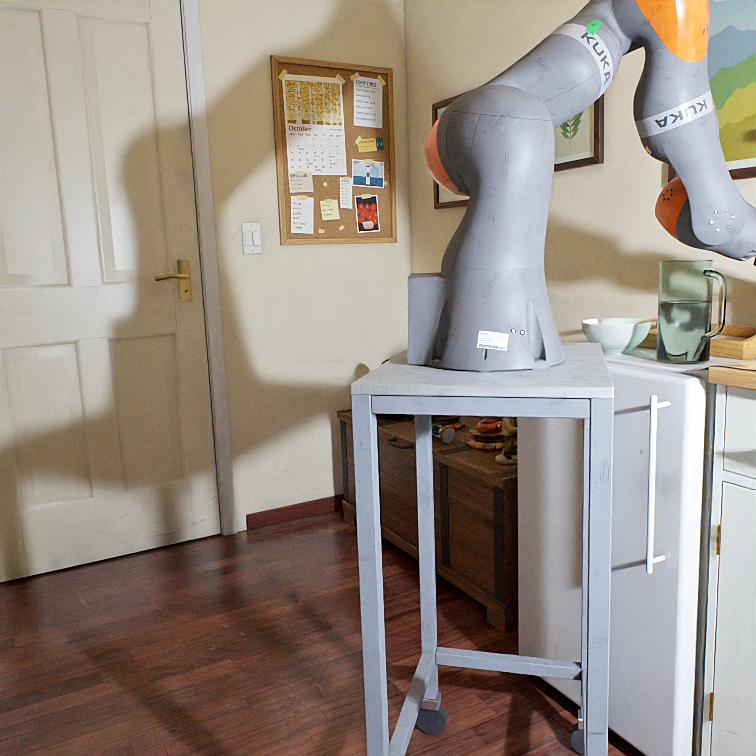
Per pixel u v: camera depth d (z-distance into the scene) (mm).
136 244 2514
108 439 2548
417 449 1490
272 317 2787
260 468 2844
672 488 1312
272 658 1928
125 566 2546
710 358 1451
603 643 1012
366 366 3019
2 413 2372
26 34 2271
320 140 2780
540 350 1130
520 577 1746
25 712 1734
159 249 2558
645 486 1368
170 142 2522
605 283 2108
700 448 1291
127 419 2577
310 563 2514
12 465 2407
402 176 2987
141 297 2541
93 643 2038
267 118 2678
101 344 2496
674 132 1276
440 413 1017
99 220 2453
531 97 1083
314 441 2945
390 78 2885
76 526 2533
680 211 1335
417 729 1620
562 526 1590
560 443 1565
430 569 1528
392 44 2888
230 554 2615
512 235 1094
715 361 1413
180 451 2692
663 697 1387
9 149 2289
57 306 2412
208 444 2729
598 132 2041
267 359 2800
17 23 2256
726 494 1260
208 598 2282
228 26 2566
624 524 1426
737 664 1279
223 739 1610
